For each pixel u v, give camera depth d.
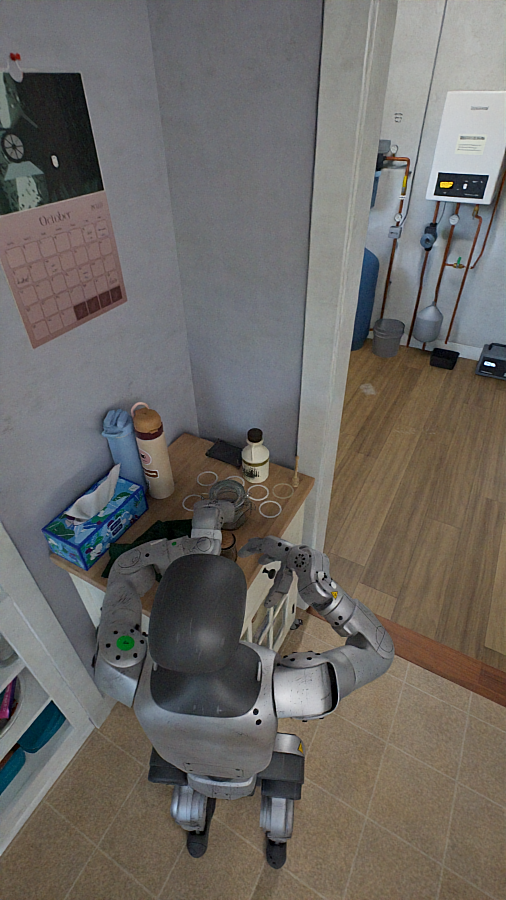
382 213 3.303
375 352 3.653
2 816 1.282
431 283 3.414
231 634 0.491
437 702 1.620
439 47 2.646
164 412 1.374
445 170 2.781
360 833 1.343
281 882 1.264
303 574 0.791
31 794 1.384
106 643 0.644
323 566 0.795
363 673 0.679
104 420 1.097
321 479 1.425
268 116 0.902
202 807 1.091
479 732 1.544
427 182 3.058
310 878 1.269
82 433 1.095
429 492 2.441
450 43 2.614
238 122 0.937
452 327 3.524
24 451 0.960
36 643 1.172
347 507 2.366
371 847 1.318
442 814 1.374
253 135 0.937
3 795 1.320
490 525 2.255
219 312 1.245
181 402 1.440
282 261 1.067
